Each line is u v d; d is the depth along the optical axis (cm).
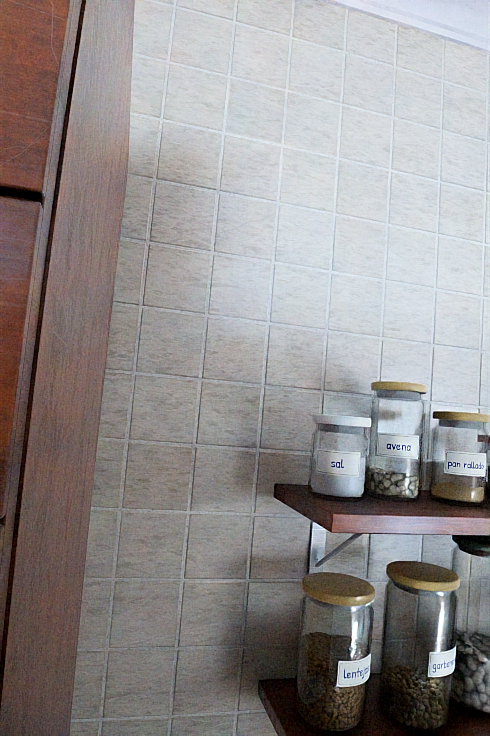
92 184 25.4
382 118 85.6
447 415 69.8
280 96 81.1
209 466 74.4
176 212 75.6
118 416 71.6
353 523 55.9
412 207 85.9
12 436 13.1
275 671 74.8
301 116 81.8
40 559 20.4
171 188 75.7
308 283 80.2
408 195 85.9
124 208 73.7
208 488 74.1
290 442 77.7
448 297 86.5
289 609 76.0
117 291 72.7
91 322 35.1
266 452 76.7
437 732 63.6
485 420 68.9
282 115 81.0
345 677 61.3
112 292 65.6
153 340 73.5
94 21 18.8
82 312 27.7
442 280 86.5
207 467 74.3
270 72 81.0
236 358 76.4
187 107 77.1
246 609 74.5
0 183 13.3
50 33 13.9
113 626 69.5
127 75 43.9
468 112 90.3
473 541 70.6
